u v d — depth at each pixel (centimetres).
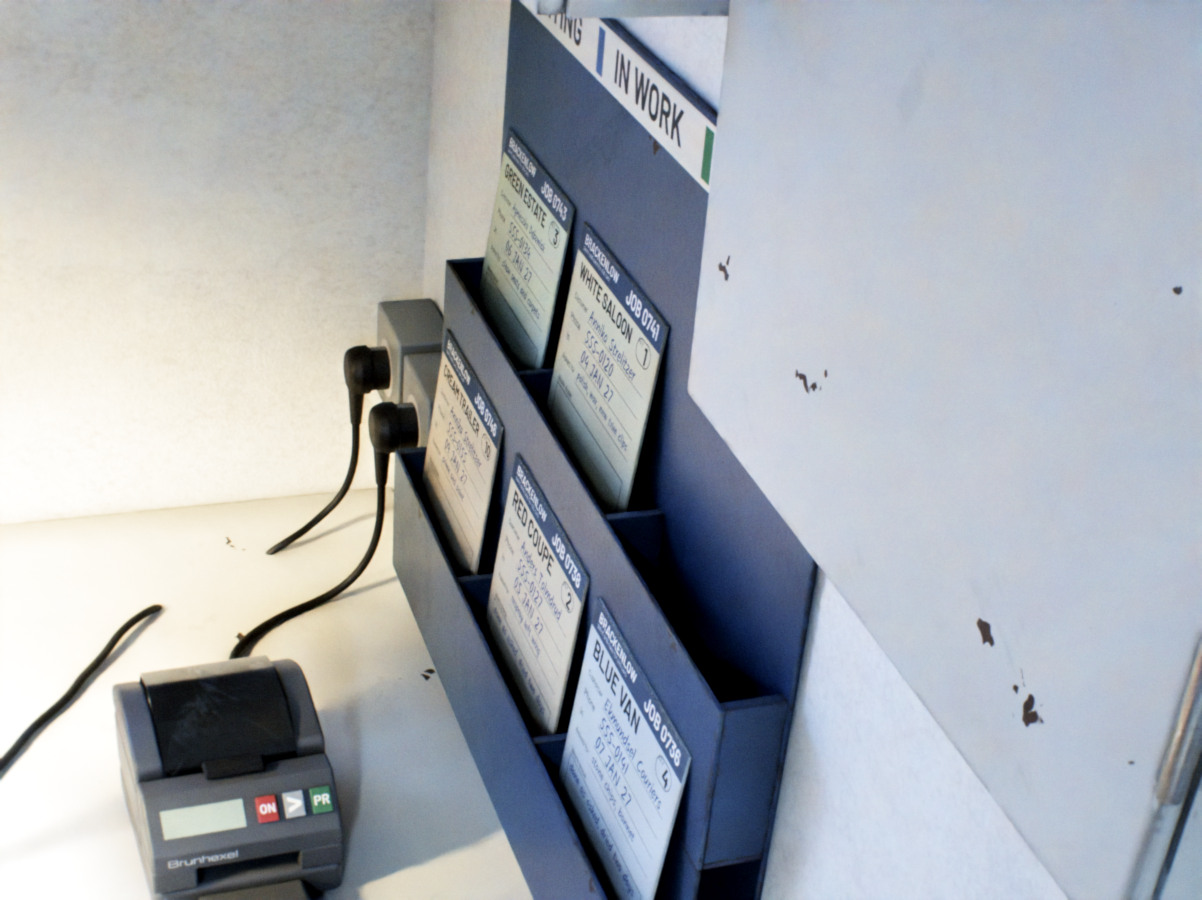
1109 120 45.8
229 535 157.3
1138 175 44.9
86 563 151.5
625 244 106.4
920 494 57.7
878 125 58.0
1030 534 51.6
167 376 154.9
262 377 158.0
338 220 153.1
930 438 56.8
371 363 150.0
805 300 64.6
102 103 141.3
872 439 60.6
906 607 59.3
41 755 129.4
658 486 104.8
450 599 125.8
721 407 73.0
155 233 148.2
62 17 136.8
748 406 70.4
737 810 92.2
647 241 102.9
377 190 153.0
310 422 161.8
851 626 83.6
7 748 129.7
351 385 150.4
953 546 56.0
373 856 123.8
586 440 111.7
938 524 56.8
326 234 153.4
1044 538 50.9
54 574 149.7
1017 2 49.4
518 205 124.3
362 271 156.2
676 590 103.5
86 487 157.5
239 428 159.7
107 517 158.0
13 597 146.2
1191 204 42.9
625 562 100.0
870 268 59.6
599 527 103.8
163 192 146.7
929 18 54.2
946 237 54.6
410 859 123.8
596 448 110.1
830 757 87.0
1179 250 43.6
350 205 152.8
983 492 53.9
